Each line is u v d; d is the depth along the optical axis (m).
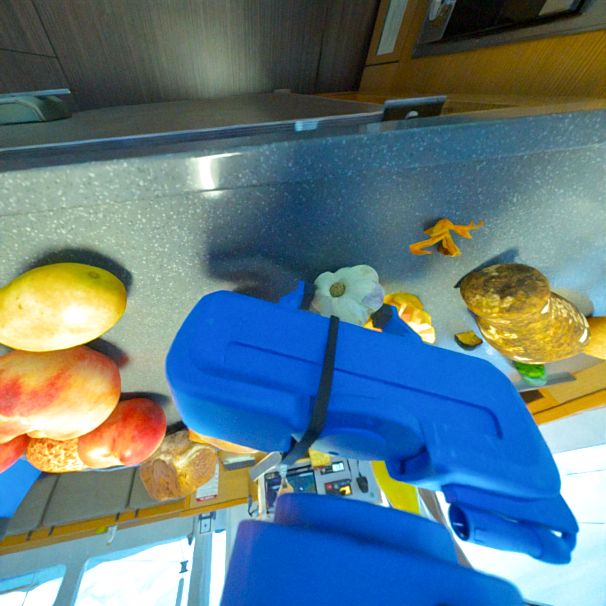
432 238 0.171
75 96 0.688
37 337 0.133
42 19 0.581
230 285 0.189
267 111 0.244
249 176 0.118
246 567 0.057
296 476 1.589
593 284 0.293
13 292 0.122
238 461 1.486
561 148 0.136
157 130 0.181
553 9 0.262
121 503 1.974
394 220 0.169
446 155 0.127
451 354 0.136
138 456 0.265
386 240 0.182
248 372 0.102
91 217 0.133
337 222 0.163
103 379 0.194
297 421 0.085
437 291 0.246
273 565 0.053
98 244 0.145
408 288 0.233
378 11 0.665
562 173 0.164
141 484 2.065
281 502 0.077
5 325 0.126
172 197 0.132
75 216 0.131
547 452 0.100
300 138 0.114
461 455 0.091
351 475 1.654
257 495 1.591
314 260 0.185
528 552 0.084
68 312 0.127
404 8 0.521
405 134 0.116
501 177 0.158
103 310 0.138
